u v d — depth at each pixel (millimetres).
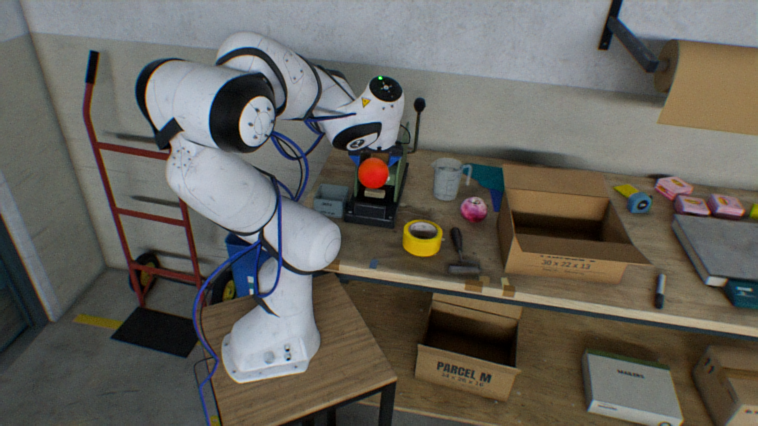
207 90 644
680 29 1507
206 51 1824
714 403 1742
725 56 1104
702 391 1819
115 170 2218
